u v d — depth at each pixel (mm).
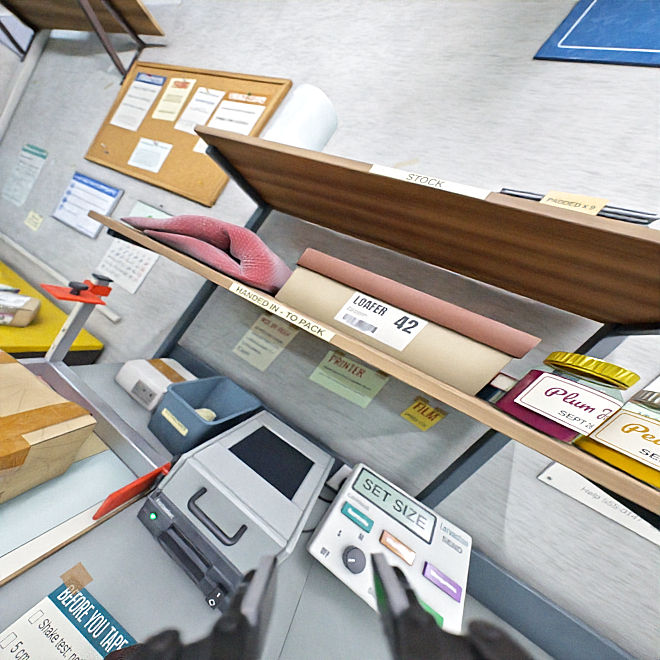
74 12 972
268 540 271
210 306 772
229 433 403
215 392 636
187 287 809
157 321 845
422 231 406
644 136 457
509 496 490
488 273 444
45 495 313
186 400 567
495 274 435
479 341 260
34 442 264
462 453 521
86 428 314
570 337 474
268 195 579
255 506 295
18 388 315
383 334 295
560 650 422
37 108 1212
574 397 196
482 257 398
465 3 578
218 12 843
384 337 294
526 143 519
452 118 571
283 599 330
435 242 422
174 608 276
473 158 551
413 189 312
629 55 466
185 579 304
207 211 802
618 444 206
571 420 195
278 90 718
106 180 990
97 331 948
